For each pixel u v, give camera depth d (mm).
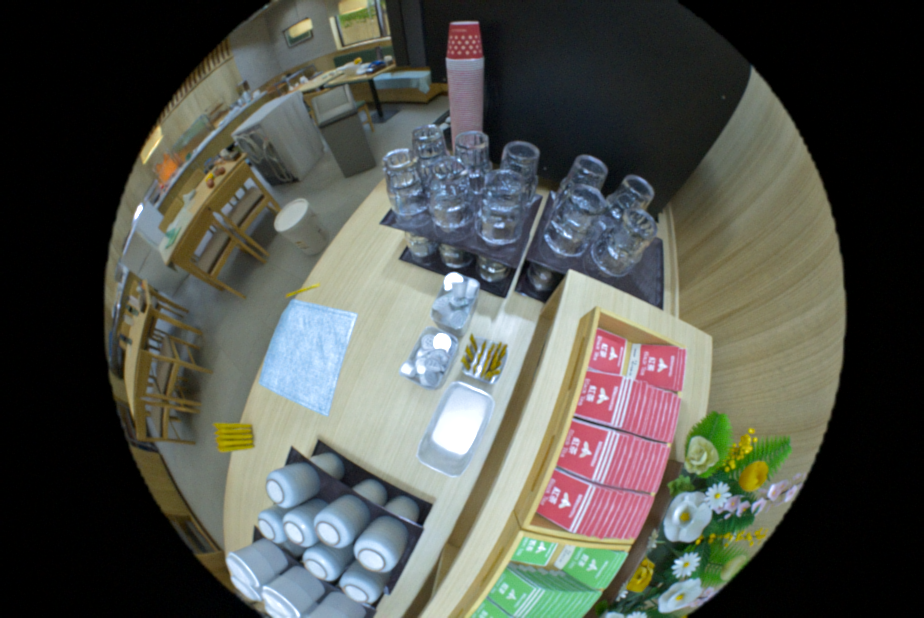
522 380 486
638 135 369
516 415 460
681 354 250
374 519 300
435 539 361
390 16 269
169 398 783
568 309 340
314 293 559
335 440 433
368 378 485
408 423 453
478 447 437
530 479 245
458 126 438
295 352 501
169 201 1317
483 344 387
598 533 177
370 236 621
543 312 513
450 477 414
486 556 216
